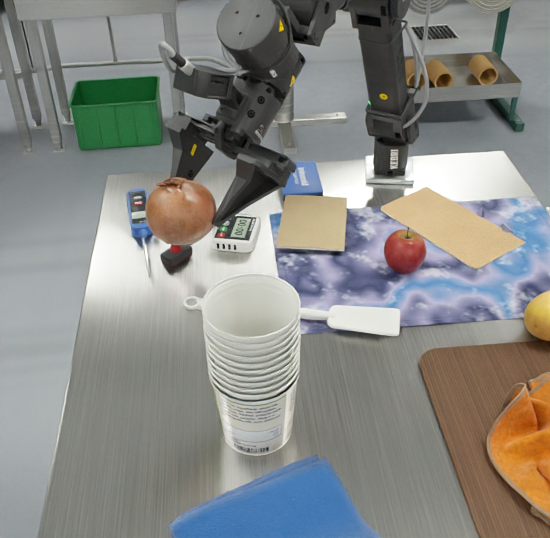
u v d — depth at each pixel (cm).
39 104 364.9
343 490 73.3
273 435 77.8
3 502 177.9
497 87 315.3
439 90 314.0
